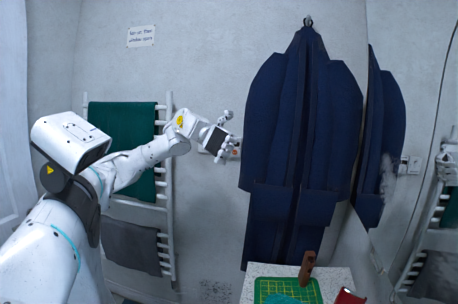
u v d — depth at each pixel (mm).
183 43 1017
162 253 1220
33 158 950
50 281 198
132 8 1014
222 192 1147
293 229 993
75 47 1122
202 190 1165
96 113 1078
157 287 1406
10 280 173
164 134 833
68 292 213
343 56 900
